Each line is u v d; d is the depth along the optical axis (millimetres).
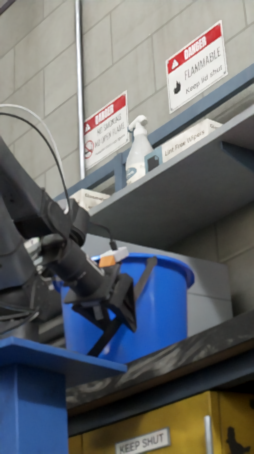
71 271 1742
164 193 2536
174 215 2649
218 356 1451
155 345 1848
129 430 1585
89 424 1677
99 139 3328
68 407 1676
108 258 1833
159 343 1854
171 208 2612
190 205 2604
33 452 1401
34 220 1697
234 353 1444
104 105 3368
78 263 1746
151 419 1551
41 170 3574
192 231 2743
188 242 2811
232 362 1450
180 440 1481
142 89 3217
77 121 3475
